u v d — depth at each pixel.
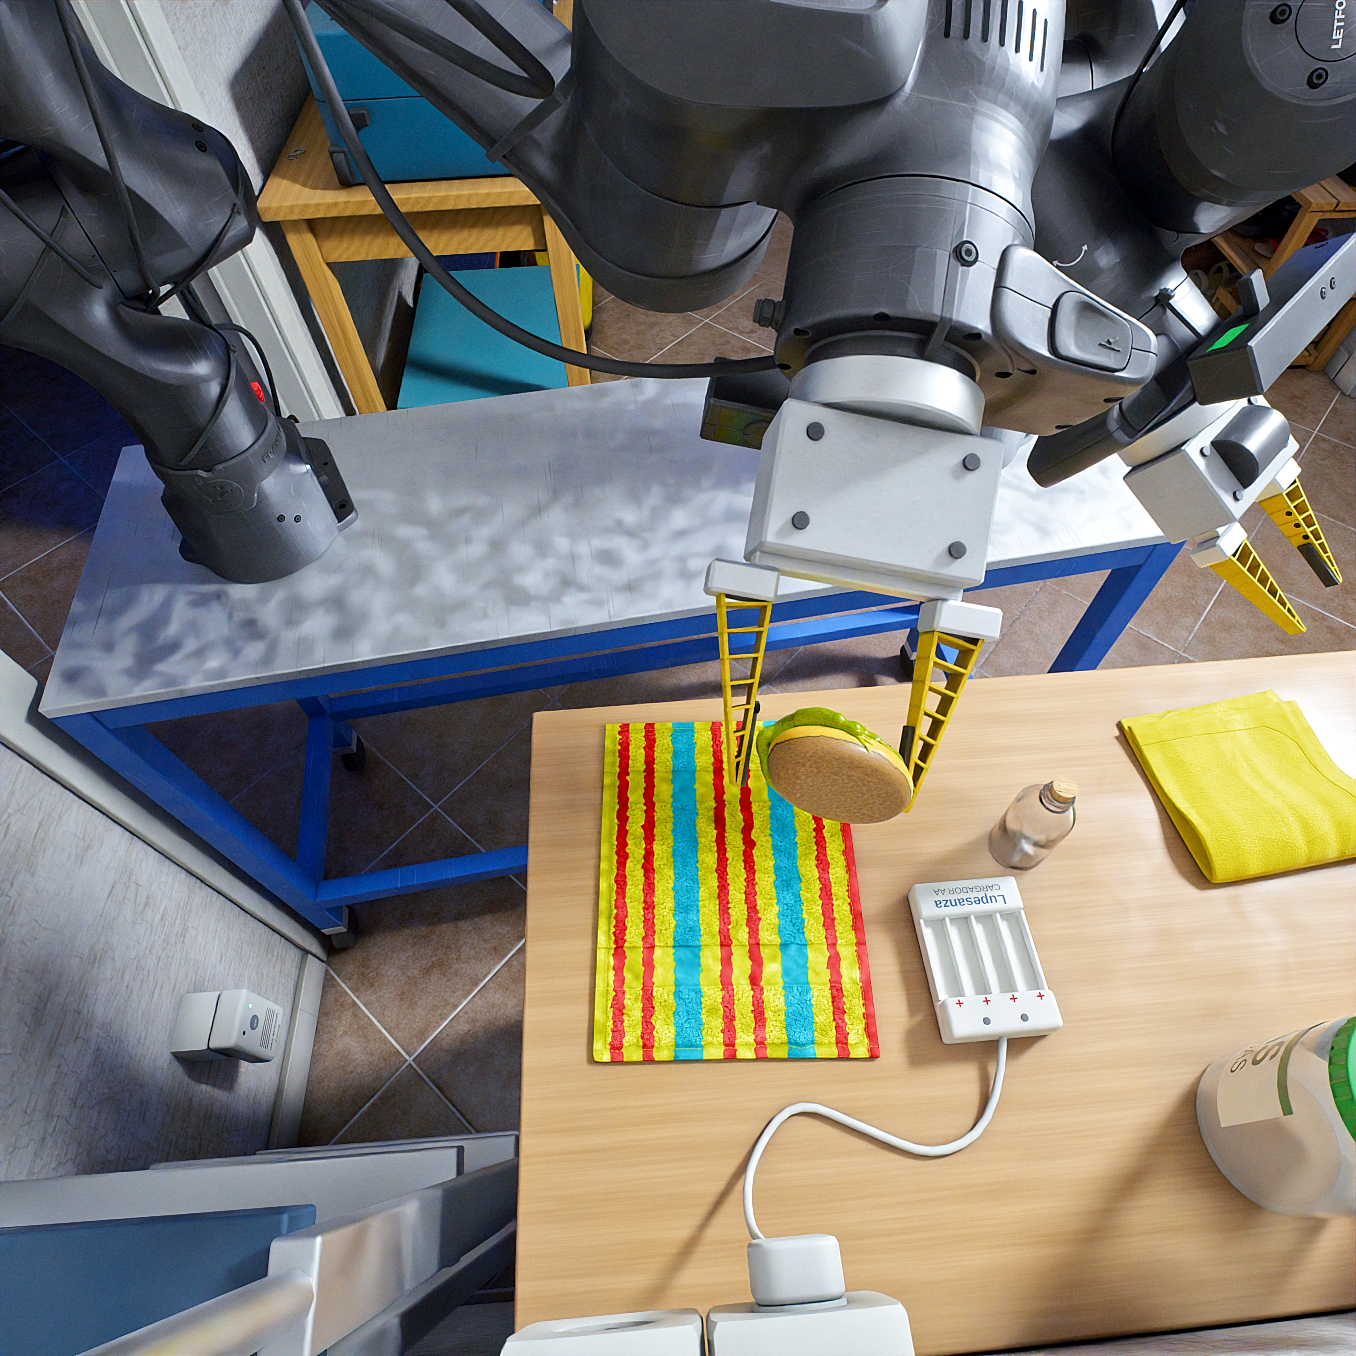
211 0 1.228
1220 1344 0.390
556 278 1.464
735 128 0.259
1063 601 1.798
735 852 0.579
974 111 0.260
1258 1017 0.512
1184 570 1.844
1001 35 0.257
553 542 0.858
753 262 0.372
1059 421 0.315
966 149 0.258
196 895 1.032
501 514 0.884
